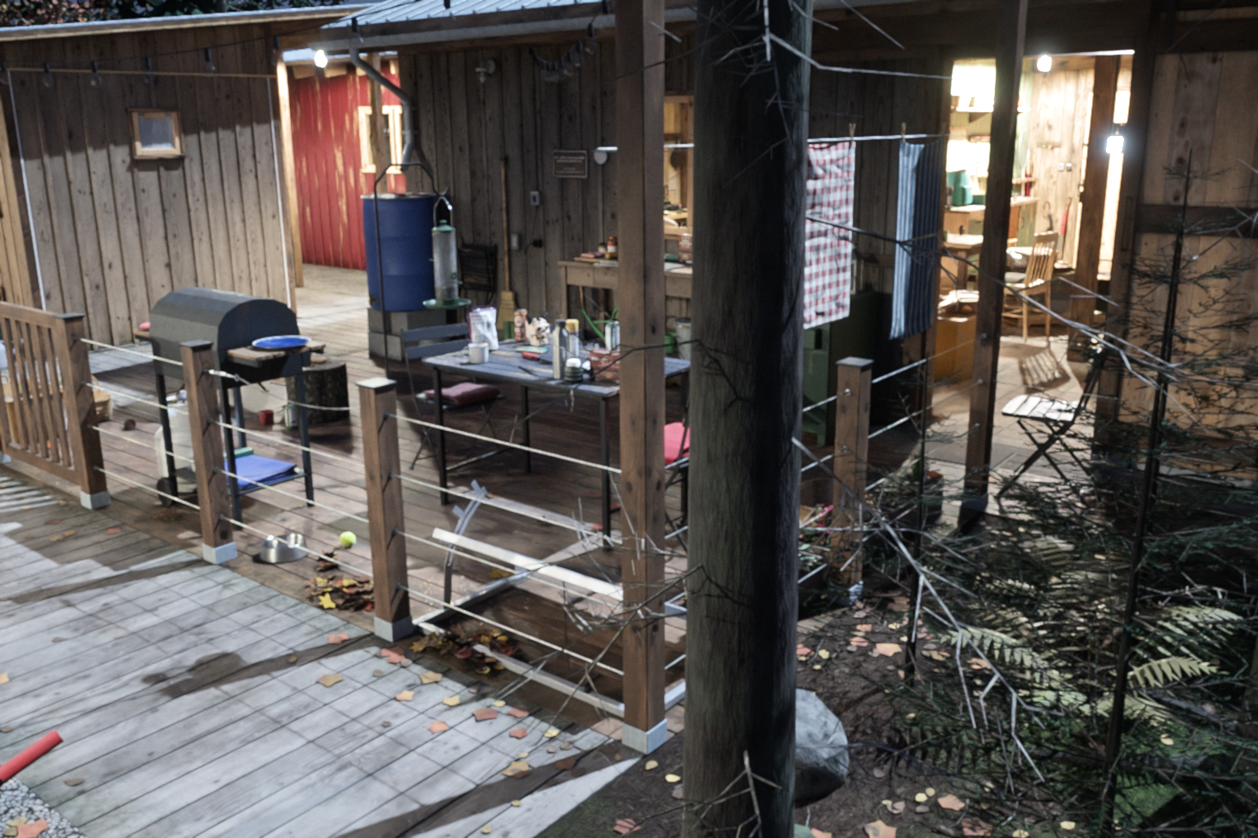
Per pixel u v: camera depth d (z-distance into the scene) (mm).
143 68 8870
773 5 1691
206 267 9574
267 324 4887
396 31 7848
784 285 1820
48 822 2885
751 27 1124
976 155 11794
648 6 2650
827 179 3845
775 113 1736
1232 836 2553
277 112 9873
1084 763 3010
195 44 9181
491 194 8262
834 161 3862
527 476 5653
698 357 1889
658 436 2964
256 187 9834
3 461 5960
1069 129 12643
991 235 4789
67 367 5073
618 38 2698
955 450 6004
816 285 3925
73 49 8424
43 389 5443
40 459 5624
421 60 8436
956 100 10613
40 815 2914
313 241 14066
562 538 4810
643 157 2728
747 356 1833
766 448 1875
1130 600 2185
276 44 3639
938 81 5922
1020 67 4625
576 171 7671
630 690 3157
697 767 2076
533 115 7828
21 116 8207
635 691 3144
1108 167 7815
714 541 1937
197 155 9348
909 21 5837
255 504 5277
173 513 5102
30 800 2979
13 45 8088
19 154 8229
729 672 1984
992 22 5568
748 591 1941
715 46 1731
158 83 8986
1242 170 5084
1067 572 3737
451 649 3729
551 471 5729
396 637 3873
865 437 3992
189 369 4367
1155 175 5321
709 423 1888
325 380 6615
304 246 14212
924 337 6285
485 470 5757
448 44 7546
